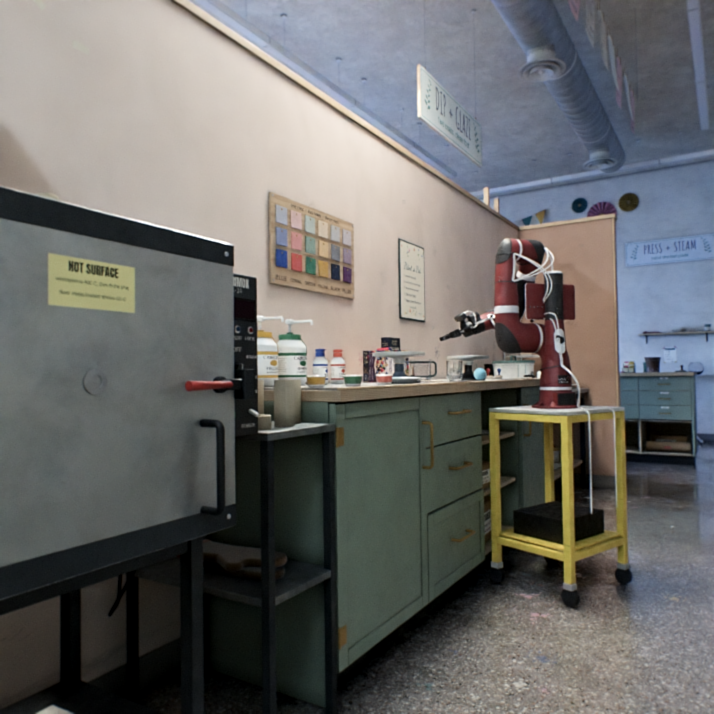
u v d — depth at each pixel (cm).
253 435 147.4
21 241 84.5
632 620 228.1
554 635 216.1
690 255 809.7
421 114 375.8
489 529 297.7
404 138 630.1
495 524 270.9
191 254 111.2
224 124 219.1
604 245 491.8
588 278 497.8
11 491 82.4
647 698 173.7
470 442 260.6
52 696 137.8
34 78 158.7
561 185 900.6
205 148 210.7
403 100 614.1
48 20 162.5
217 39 217.1
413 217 350.6
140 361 101.1
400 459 205.0
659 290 830.2
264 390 184.6
